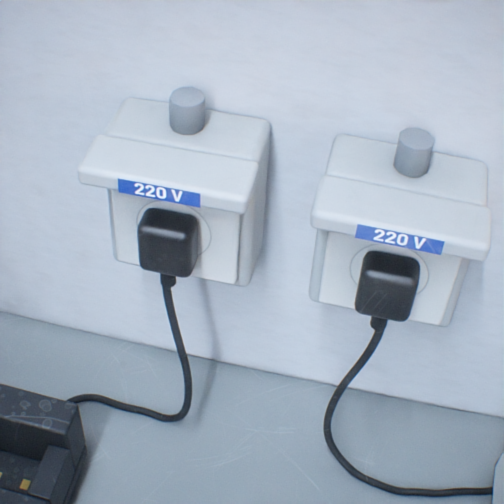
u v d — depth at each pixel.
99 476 0.649
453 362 0.674
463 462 0.674
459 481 0.662
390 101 0.517
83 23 0.524
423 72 0.497
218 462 0.665
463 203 0.495
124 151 0.509
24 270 0.712
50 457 0.596
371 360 0.694
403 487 0.657
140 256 0.544
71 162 0.612
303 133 0.549
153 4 0.504
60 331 0.745
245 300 0.676
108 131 0.526
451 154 0.534
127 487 0.644
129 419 0.687
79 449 0.627
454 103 0.507
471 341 0.652
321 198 0.490
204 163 0.505
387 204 0.489
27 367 0.716
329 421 0.636
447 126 0.520
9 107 0.587
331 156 0.522
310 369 0.720
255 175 0.503
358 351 0.690
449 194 0.502
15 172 0.632
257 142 0.525
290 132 0.551
